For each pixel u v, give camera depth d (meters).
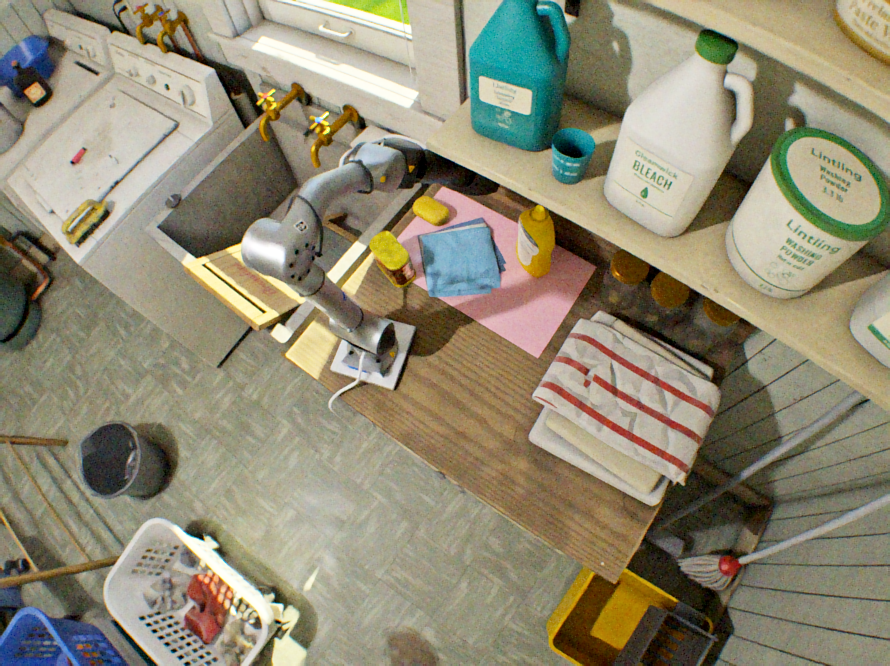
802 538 1.062
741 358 1.040
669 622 1.339
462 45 0.821
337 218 1.589
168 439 1.893
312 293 0.670
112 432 1.724
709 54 0.436
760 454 1.324
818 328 0.575
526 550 1.652
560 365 0.894
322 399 1.934
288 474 1.814
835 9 0.325
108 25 1.708
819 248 0.479
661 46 0.598
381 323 0.888
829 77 0.309
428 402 0.972
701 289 0.621
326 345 1.036
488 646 1.518
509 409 0.956
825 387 0.914
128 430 1.738
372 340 0.879
